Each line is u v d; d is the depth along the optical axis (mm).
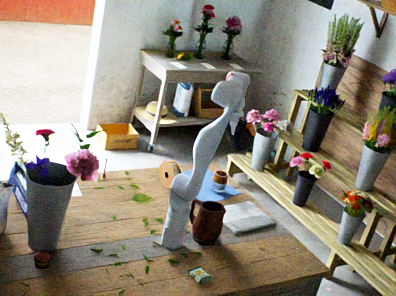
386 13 4669
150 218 2745
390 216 4012
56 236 2362
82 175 2149
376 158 4136
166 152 5427
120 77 5420
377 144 4072
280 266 2616
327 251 4490
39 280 2216
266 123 4658
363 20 4894
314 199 5200
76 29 8277
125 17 5160
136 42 5330
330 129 5268
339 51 4682
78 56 7285
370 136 4113
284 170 5599
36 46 7297
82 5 8379
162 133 5779
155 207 2839
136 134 5291
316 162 4556
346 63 5067
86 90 5431
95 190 2865
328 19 5223
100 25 5090
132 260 2439
